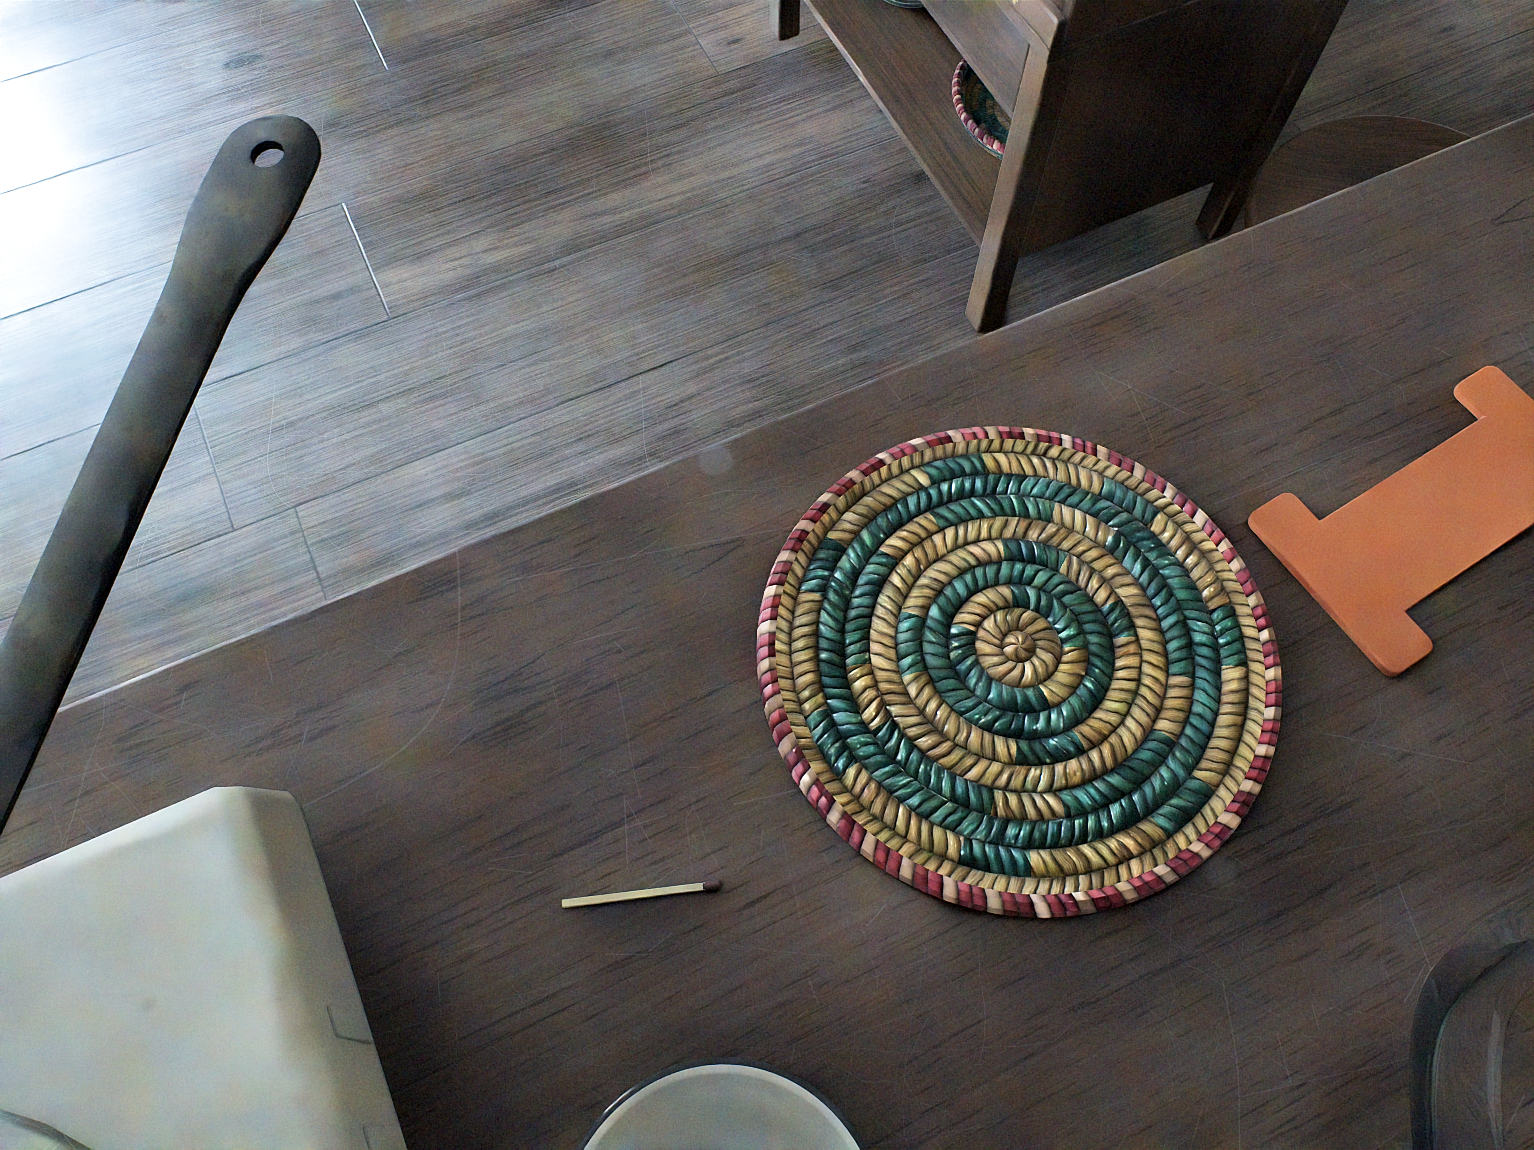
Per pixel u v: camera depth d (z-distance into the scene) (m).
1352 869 0.350
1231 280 0.446
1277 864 0.351
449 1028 0.331
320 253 1.366
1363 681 0.376
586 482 1.235
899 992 0.335
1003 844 0.347
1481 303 0.441
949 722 0.362
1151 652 0.372
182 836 0.287
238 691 0.374
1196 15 1.027
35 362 1.299
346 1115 0.268
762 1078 0.298
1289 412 0.420
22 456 1.247
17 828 0.355
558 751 0.365
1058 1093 0.324
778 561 0.386
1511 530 0.395
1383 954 0.340
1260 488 0.406
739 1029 0.331
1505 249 0.452
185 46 1.512
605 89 1.481
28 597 0.239
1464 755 0.365
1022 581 0.384
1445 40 1.521
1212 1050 0.328
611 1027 0.331
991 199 1.257
